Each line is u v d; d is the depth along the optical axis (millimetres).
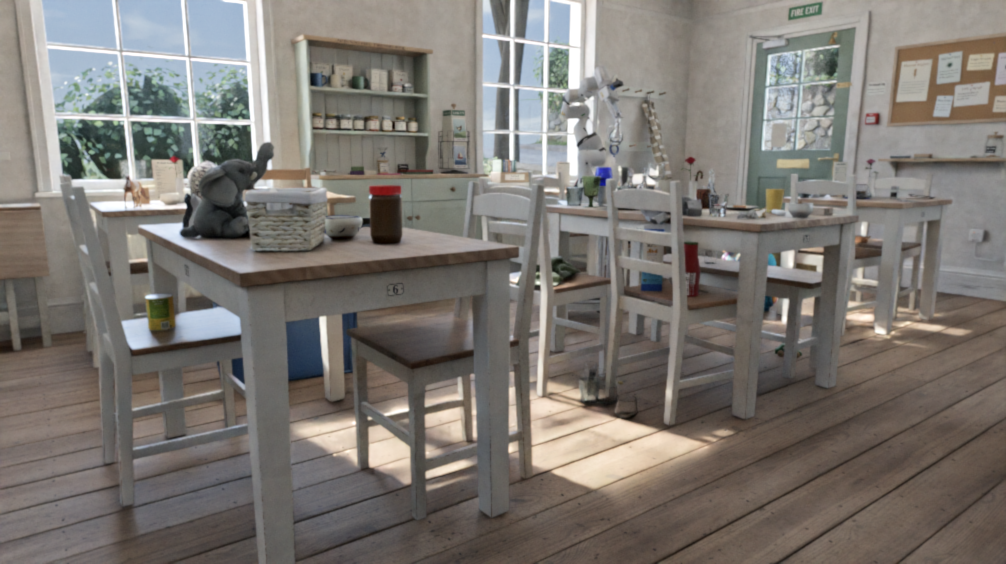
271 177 3836
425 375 1736
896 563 1608
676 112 6592
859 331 3818
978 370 3101
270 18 4149
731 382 2926
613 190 2555
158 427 2416
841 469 2096
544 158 5850
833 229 2669
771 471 2080
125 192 3014
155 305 1987
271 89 4223
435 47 4894
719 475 2054
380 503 1880
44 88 3632
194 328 2030
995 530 1749
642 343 3557
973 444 2286
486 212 2097
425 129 4761
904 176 5126
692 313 2405
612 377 2709
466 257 1595
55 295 3712
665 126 6527
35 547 1663
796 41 5703
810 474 2063
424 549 1659
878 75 5199
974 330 3848
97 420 2480
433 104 4955
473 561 1607
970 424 2459
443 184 4693
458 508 1856
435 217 4704
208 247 1652
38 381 2921
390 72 4666
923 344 3547
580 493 1942
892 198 3747
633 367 3137
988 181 4689
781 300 4200
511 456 2184
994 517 1813
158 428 2407
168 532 1730
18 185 3539
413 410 1730
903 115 5075
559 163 5221
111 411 2103
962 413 2567
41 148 3558
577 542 1691
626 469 2094
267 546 1414
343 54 4476
